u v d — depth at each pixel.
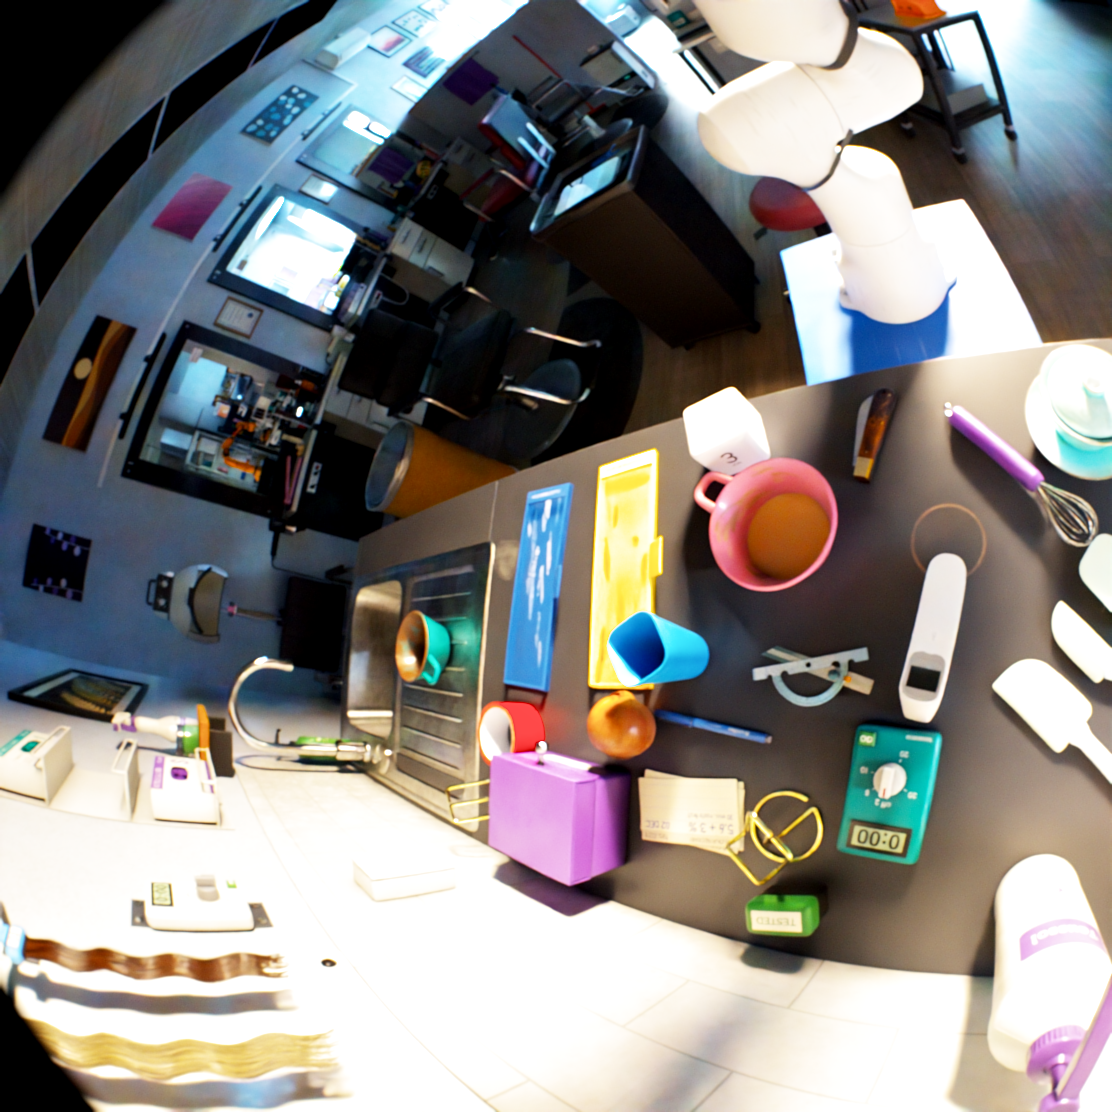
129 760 0.390
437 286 3.227
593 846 0.506
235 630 2.222
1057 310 1.050
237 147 1.600
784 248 1.705
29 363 0.659
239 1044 0.102
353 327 2.732
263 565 2.411
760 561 0.510
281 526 2.395
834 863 0.414
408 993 0.276
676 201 1.226
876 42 0.212
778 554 0.499
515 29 2.141
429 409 2.044
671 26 1.329
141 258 1.303
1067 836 0.292
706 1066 0.236
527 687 0.696
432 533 0.959
